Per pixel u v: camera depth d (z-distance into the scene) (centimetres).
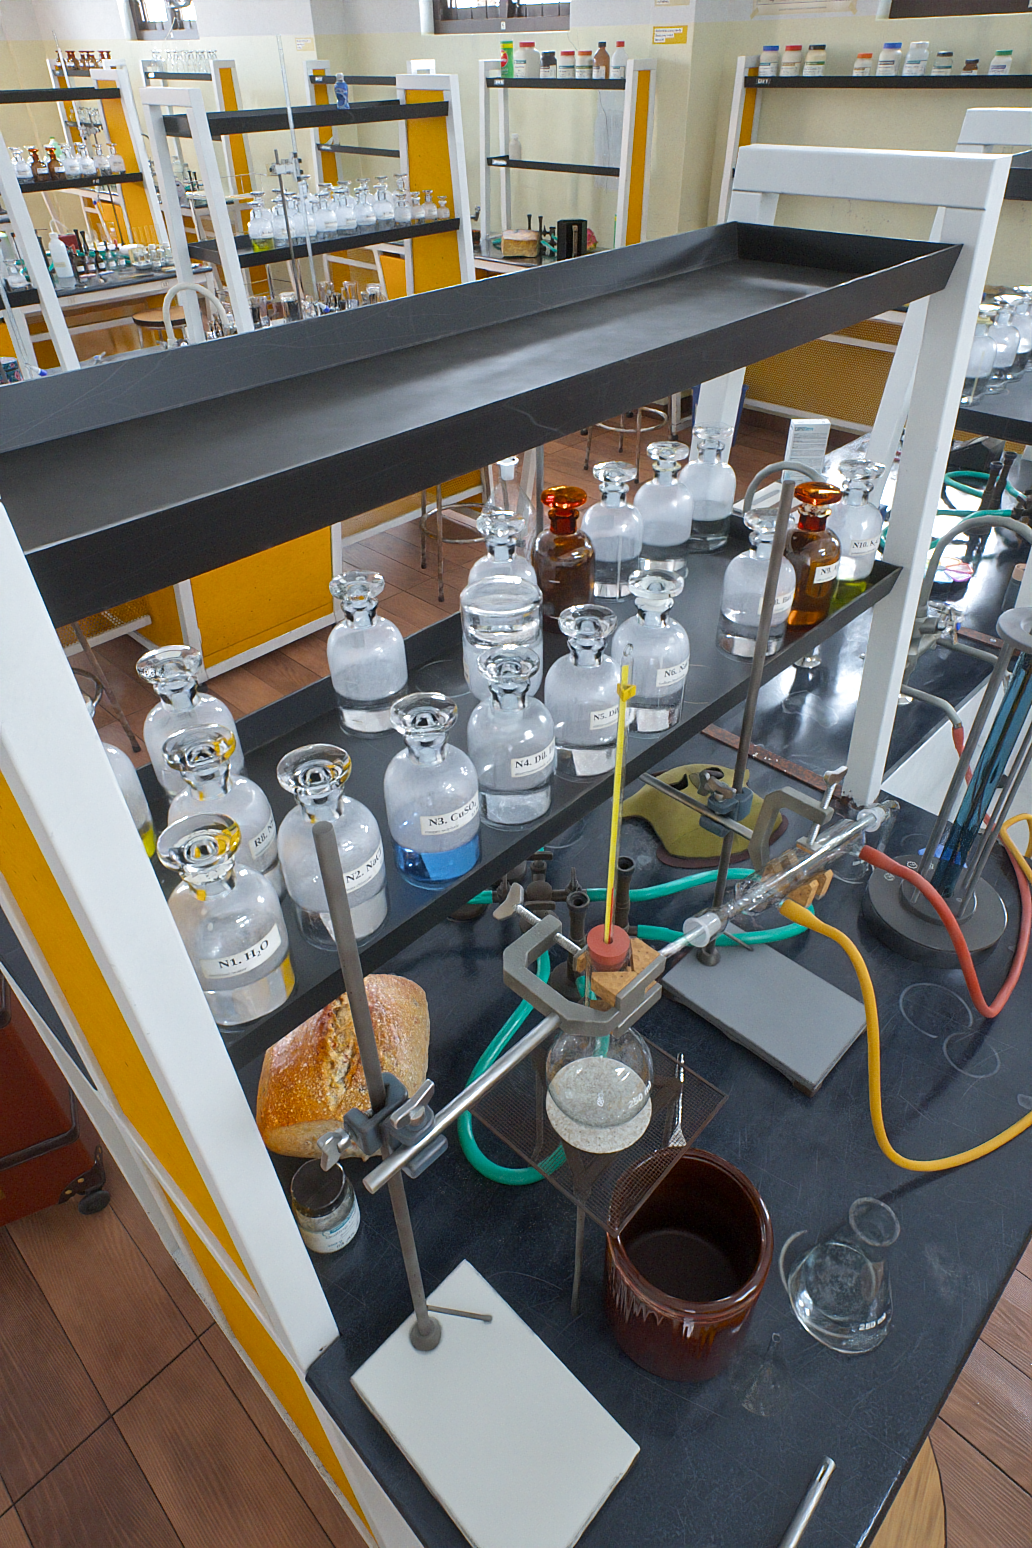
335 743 89.6
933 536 201.8
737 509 214.6
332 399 67.7
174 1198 91.9
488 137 486.8
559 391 58.6
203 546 45.7
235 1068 61.2
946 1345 78.2
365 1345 79.0
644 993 61.9
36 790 42.3
